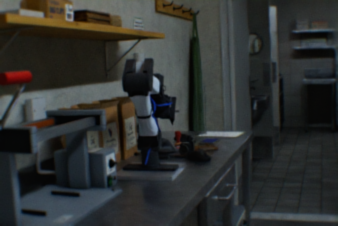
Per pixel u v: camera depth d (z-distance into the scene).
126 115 1.953
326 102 8.356
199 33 3.679
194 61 3.402
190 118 3.496
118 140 1.885
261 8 5.761
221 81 3.665
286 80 8.551
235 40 3.921
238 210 2.403
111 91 2.208
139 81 1.474
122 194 1.413
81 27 1.432
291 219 3.630
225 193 1.780
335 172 5.036
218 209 1.662
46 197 1.360
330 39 8.210
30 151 1.053
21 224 1.108
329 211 3.756
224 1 3.708
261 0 5.749
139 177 1.575
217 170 1.674
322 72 8.291
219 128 3.711
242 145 2.178
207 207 1.506
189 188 1.450
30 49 1.586
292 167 5.406
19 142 1.060
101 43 2.110
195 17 3.477
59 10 1.432
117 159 1.880
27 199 1.342
